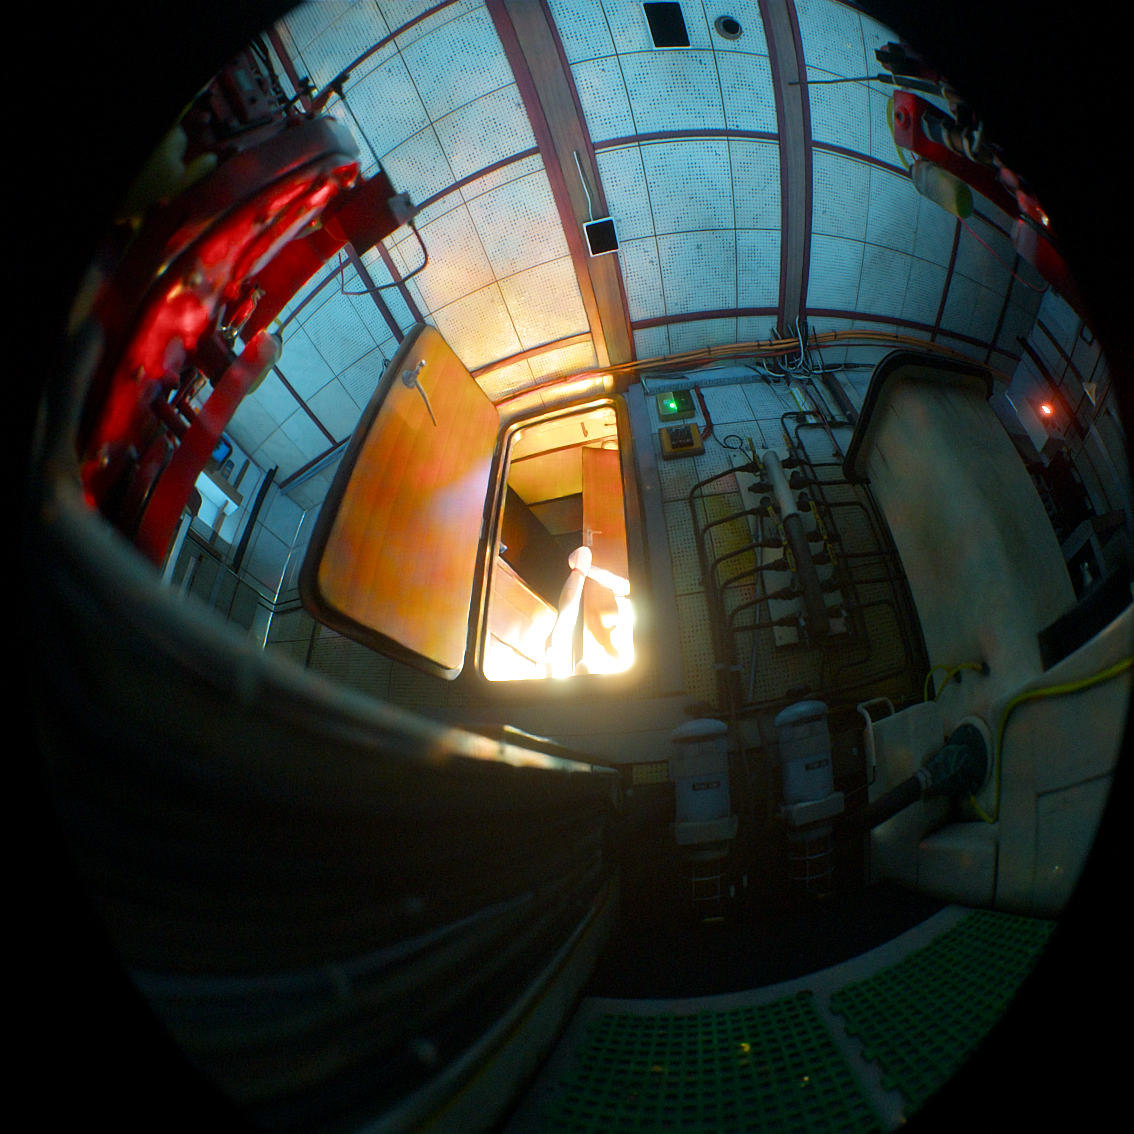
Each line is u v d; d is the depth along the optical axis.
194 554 0.863
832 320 1.013
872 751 0.564
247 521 1.506
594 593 2.149
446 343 1.171
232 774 0.064
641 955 0.481
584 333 1.229
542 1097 0.144
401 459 0.913
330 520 0.699
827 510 0.946
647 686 0.937
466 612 1.086
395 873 0.123
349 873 0.099
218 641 0.075
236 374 0.279
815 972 0.269
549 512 3.476
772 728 0.748
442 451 1.091
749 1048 0.170
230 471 1.280
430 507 1.006
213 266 0.110
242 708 0.072
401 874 0.127
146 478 0.163
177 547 0.526
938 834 0.315
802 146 0.492
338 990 0.066
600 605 2.120
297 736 0.103
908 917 0.254
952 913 0.172
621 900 0.715
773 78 0.323
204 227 0.071
